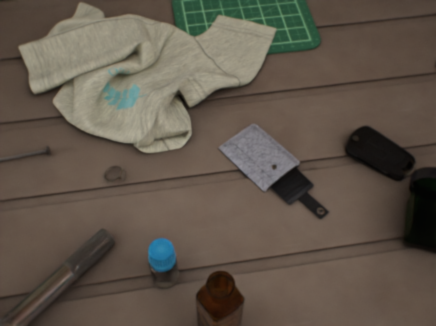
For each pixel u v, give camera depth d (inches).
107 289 18.92
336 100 24.19
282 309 18.44
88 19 25.72
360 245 20.05
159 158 22.17
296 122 23.40
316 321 18.21
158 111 22.11
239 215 20.61
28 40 26.27
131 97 23.05
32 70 24.85
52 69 24.53
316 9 27.93
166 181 21.64
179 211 20.69
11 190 21.17
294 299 18.66
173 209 20.74
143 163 22.01
